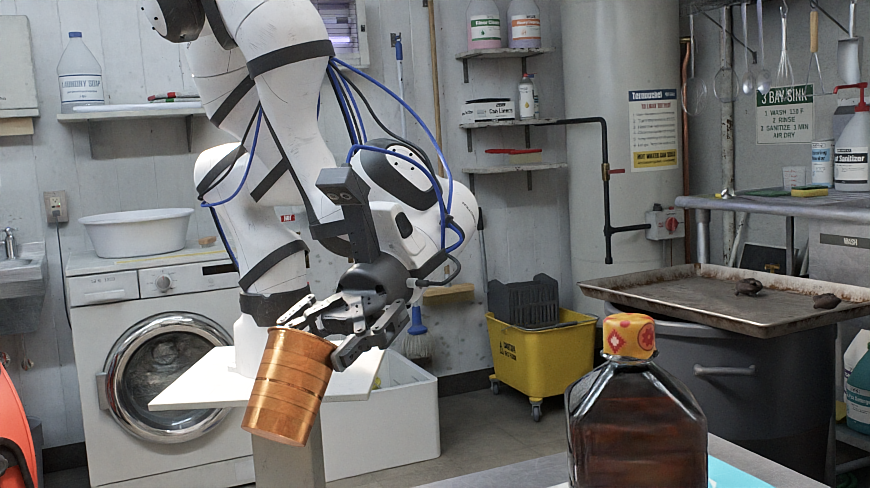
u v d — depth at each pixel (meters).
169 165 3.261
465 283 3.757
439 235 0.982
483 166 3.790
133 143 3.203
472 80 3.729
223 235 1.435
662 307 1.969
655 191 3.510
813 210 2.239
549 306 3.772
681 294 2.196
